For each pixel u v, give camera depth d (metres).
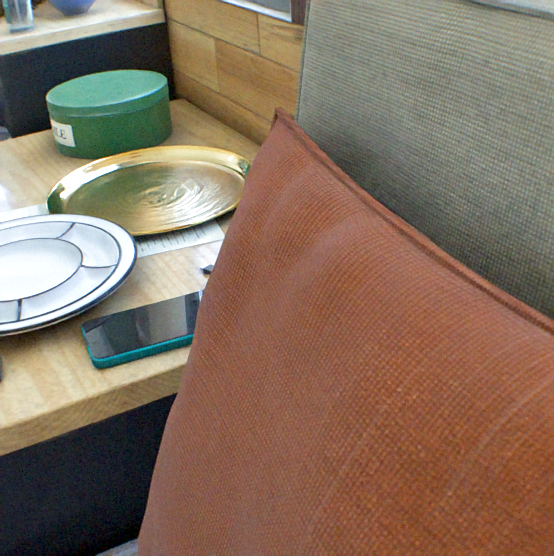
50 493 0.699
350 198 0.448
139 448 0.727
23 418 0.650
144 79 1.212
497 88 0.401
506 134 0.398
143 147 1.171
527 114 0.384
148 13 1.335
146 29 1.350
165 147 1.137
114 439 0.708
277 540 0.381
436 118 0.447
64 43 1.292
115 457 0.717
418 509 0.307
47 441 0.674
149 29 1.353
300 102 0.601
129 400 0.693
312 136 0.573
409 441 0.320
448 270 0.374
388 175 0.501
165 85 1.186
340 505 0.340
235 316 0.489
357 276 0.389
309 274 0.417
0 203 1.046
